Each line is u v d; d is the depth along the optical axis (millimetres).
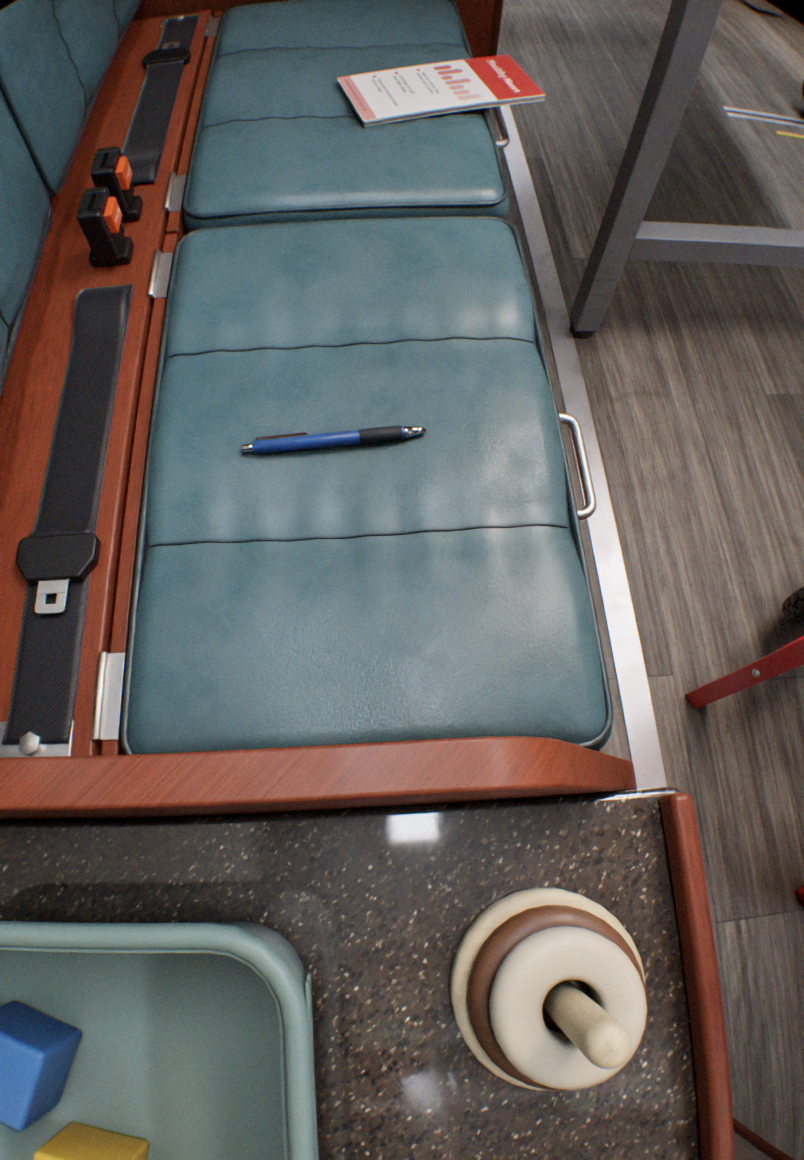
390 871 299
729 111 1396
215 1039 266
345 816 308
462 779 209
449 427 459
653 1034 272
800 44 1633
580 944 243
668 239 889
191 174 580
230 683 391
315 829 306
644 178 789
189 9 729
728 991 729
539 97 617
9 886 293
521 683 392
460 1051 270
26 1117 220
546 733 386
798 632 900
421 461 451
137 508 453
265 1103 257
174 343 496
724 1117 242
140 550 432
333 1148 255
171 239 556
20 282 452
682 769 830
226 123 607
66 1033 255
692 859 284
